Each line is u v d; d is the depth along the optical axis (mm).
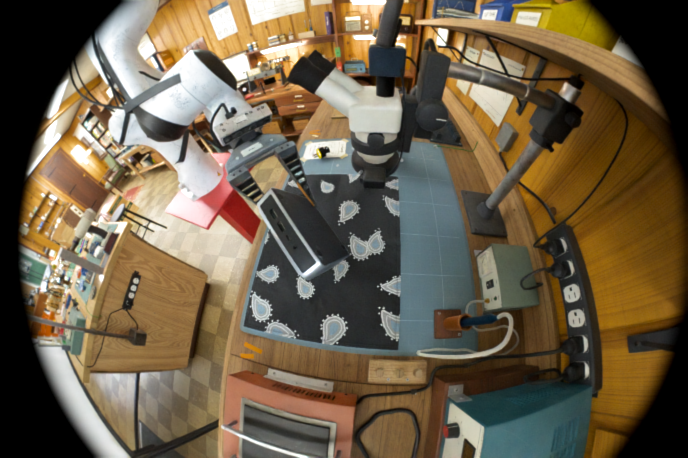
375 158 298
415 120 239
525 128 312
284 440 185
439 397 235
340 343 324
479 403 175
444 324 313
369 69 174
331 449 183
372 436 239
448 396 222
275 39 1102
